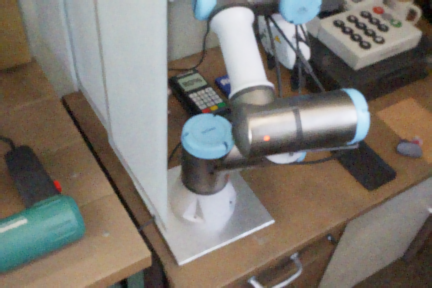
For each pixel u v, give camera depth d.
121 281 1.534
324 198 1.069
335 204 1.061
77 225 0.769
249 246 0.979
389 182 1.111
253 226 0.999
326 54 1.245
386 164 1.129
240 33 0.709
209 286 0.919
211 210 0.960
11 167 0.838
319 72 1.224
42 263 0.783
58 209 0.764
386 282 1.788
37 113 0.991
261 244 0.984
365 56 1.189
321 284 1.485
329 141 0.684
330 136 0.678
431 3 1.534
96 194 0.875
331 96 0.685
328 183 1.097
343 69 1.212
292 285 1.238
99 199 0.872
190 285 0.917
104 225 0.836
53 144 0.942
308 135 0.667
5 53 1.042
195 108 1.174
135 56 1.260
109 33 1.172
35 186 0.812
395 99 1.294
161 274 1.038
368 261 1.599
